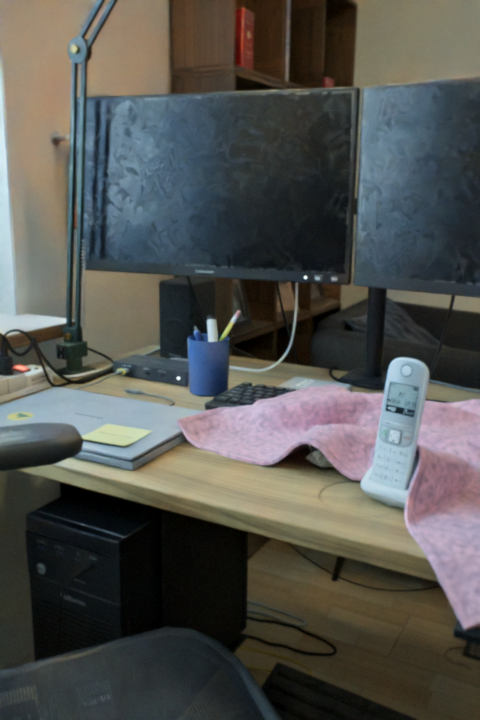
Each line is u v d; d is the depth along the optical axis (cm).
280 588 201.2
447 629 183.3
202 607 123.6
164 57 181.9
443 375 176.8
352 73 243.2
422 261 112.9
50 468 94.2
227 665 86.0
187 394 126.6
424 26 264.7
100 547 101.1
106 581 101.9
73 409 110.5
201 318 150.0
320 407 104.4
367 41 275.7
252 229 125.4
